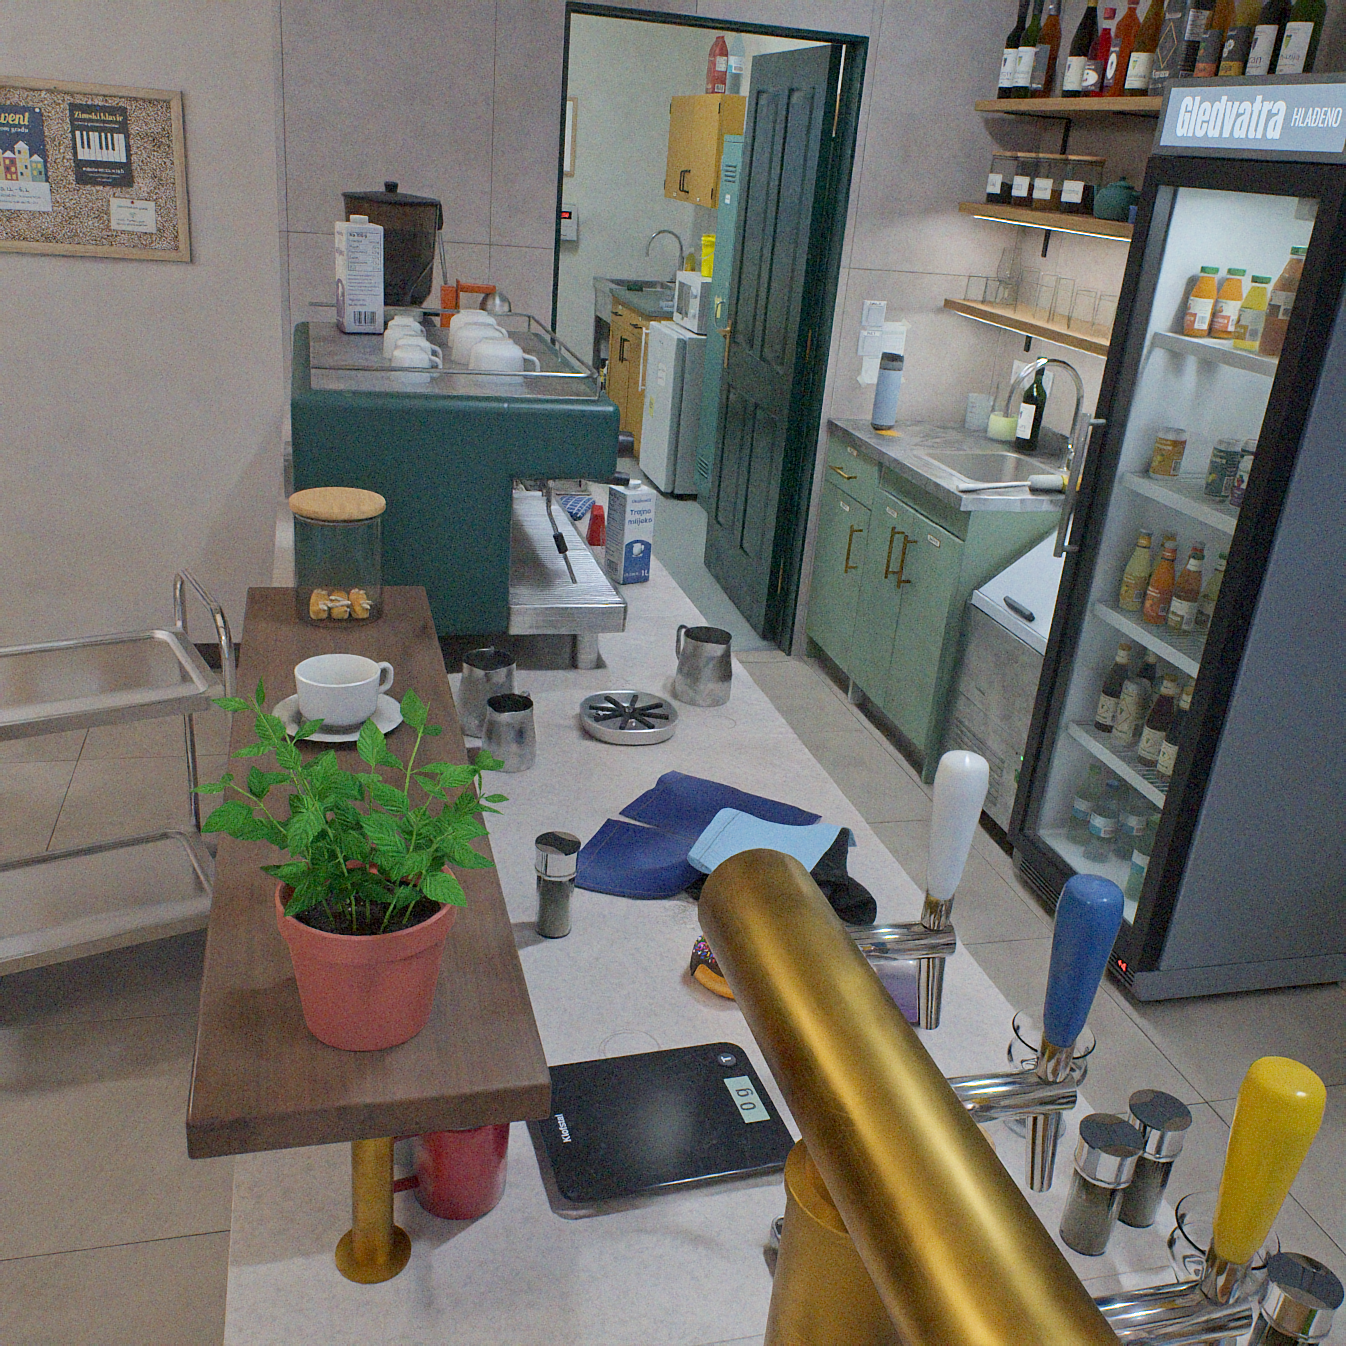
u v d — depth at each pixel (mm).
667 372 6634
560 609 2101
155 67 3582
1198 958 2909
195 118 3655
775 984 754
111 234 3704
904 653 3988
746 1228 1082
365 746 893
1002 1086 709
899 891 1604
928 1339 553
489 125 3858
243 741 1385
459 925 1100
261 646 1633
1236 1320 583
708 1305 1007
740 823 1582
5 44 3474
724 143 6111
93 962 2786
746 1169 1121
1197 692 2651
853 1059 680
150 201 3695
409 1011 940
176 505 4056
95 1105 2393
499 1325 974
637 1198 1103
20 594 4041
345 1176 1099
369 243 2338
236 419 4001
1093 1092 2662
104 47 3533
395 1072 923
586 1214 1082
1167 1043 2834
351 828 902
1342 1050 2863
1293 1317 921
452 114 3821
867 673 4260
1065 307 4193
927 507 3854
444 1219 1064
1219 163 2550
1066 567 3102
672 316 7004
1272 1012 2975
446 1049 951
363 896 902
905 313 4425
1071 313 4160
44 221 3649
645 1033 1308
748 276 5081
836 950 766
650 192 8297
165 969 2784
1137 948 2868
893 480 4075
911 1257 579
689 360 6539
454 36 3742
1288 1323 925
